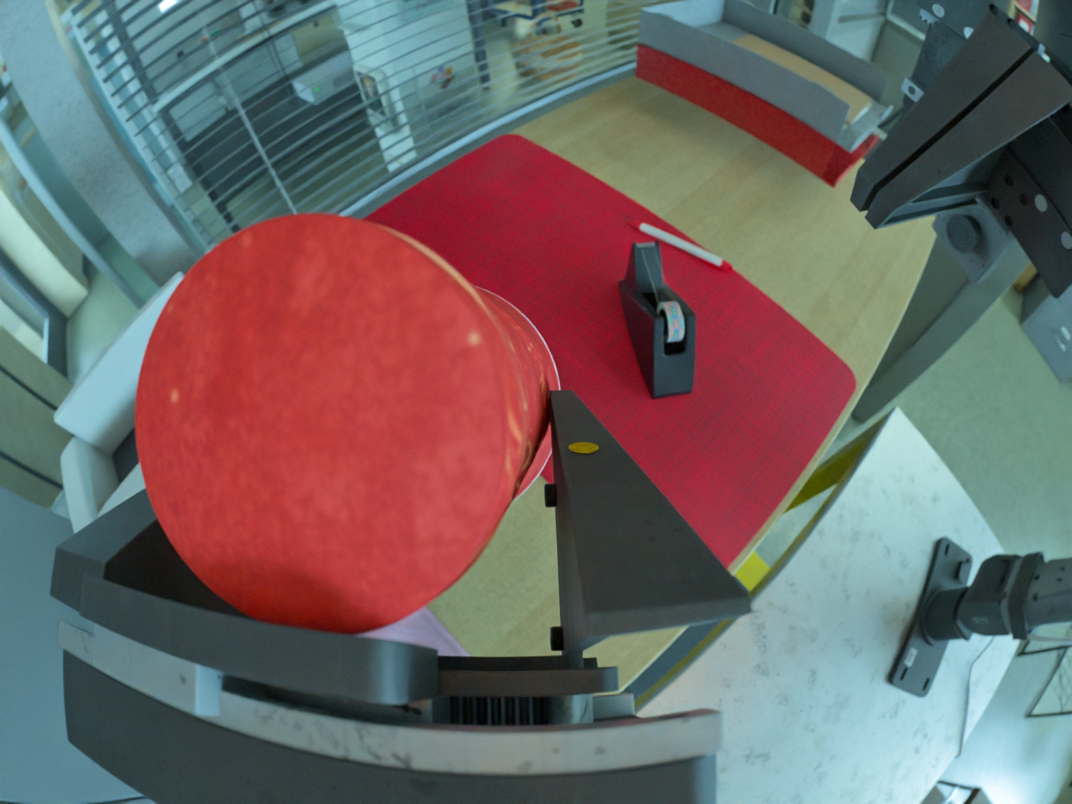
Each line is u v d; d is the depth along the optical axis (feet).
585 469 0.276
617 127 2.112
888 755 0.965
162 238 1.271
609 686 0.195
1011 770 1.826
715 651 1.260
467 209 1.880
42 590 0.964
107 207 1.000
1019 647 2.822
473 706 0.238
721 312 1.597
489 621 1.226
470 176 1.977
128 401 1.106
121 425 1.124
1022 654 2.677
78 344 5.794
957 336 2.732
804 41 1.710
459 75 2.819
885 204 0.284
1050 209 0.213
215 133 6.769
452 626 1.223
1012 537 3.517
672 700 1.205
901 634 1.176
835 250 1.723
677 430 1.424
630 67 2.430
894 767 0.930
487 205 1.883
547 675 0.198
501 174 1.969
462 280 0.173
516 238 1.789
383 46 2.336
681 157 1.992
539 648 1.187
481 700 0.245
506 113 2.167
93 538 0.173
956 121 0.224
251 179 5.731
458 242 1.800
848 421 4.436
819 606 1.277
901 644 1.160
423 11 2.210
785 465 1.350
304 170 1.634
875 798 0.884
